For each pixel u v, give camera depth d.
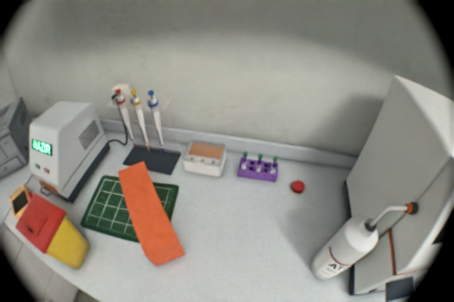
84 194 0.648
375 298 0.363
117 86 0.726
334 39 0.488
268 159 0.779
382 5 0.368
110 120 0.863
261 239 0.555
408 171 0.310
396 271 0.253
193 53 0.619
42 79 0.820
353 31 0.453
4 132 0.593
